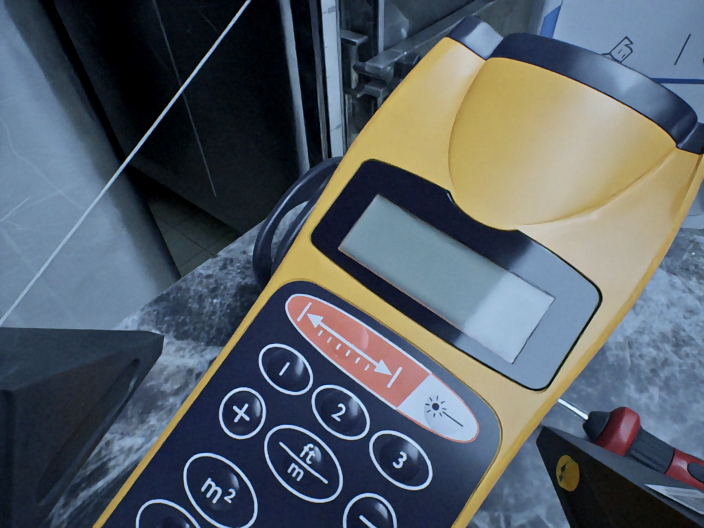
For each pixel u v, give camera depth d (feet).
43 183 1.373
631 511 0.247
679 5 0.802
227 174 3.168
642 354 0.889
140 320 0.993
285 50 2.085
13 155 1.278
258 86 2.354
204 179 3.465
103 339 0.272
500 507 0.709
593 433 0.718
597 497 0.274
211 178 3.374
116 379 0.261
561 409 0.759
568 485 0.305
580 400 0.827
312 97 1.954
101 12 2.970
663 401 0.820
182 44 2.581
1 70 1.172
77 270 1.588
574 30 0.856
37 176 1.351
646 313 0.957
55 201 1.424
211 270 1.091
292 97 2.249
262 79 2.299
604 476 0.273
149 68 2.996
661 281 1.016
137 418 0.834
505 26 3.484
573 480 0.302
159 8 2.519
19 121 1.253
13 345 0.217
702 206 1.089
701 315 0.948
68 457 0.231
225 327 0.971
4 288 1.423
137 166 4.379
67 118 1.352
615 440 0.679
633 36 0.848
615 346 0.904
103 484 0.755
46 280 1.517
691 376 0.853
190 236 5.084
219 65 2.468
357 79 2.132
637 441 0.684
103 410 0.260
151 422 0.827
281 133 2.467
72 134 1.381
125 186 1.632
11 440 0.175
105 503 0.735
